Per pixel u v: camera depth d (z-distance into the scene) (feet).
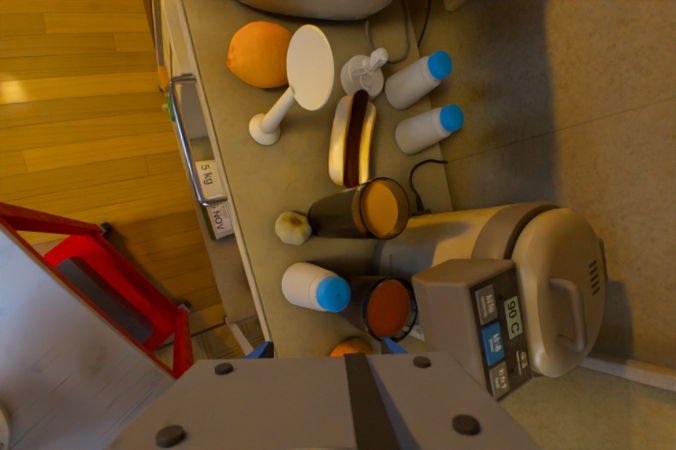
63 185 3.055
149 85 3.474
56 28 3.021
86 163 3.161
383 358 0.356
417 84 1.503
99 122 3.224
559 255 0.933
